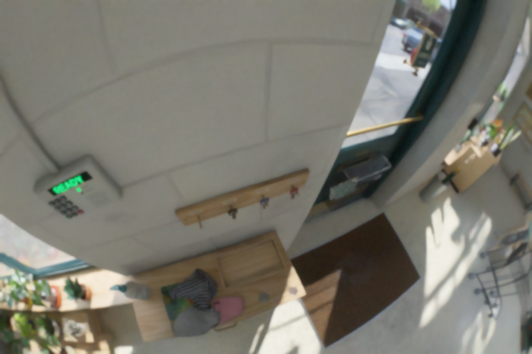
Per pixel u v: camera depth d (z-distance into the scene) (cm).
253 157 42.0
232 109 30.0
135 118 23.6
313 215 185.1
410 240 170.6
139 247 54.2
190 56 20.4
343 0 19.3
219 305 67.4
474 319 104.5
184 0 14.3
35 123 13.9
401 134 122.7
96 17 10.6
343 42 25.9
